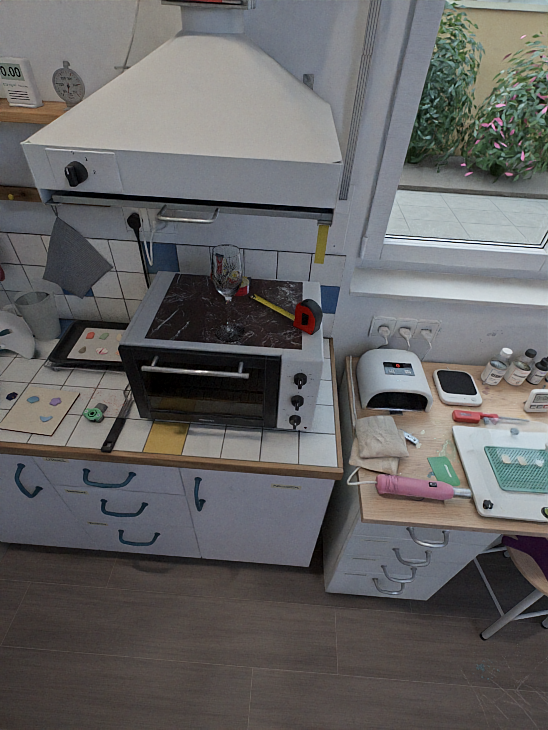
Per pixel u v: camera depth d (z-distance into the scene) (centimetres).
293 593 147.7
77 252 114.1
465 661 134.6
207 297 98.1
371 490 98.0
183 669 129.7
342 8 75.2
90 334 123.6
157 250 113.0
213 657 132.4
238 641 135.9
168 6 76.5
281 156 52.2
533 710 125.9
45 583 146.5
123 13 77.7
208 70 58.6
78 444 97.3
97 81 85.9
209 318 91.7
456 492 93.8
